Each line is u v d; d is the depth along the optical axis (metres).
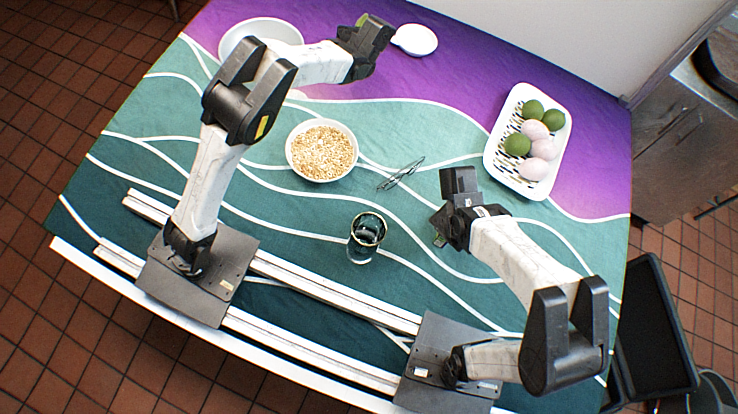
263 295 0.812
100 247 0.762
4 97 1.691
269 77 0.513
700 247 1.921
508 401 0.784
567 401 0.795
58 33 1.906
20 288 1.348
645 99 1.249
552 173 0.997
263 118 0.538
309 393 1.398
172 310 0.771
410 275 0.873
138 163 0.887
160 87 0.980
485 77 1.143
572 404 0.793
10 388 1.192
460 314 0.852
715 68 1.078
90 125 1.702
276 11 1.140
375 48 0.743
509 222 0.555
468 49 1.181
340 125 0.933
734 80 1.063
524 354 0.422
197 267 0.683
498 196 0.984
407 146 1.005
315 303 0.821
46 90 1.744
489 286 0.887
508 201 0.983
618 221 1.010
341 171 0.898
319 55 0.613
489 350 0.557
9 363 1.225
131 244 0.809
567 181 1.036
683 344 1.232
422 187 0.964
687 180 1.443
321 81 0.658
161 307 0.770
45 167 1.581
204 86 0.998
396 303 0.844
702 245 1.929
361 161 0.970
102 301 1.403
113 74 1.836
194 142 0.929
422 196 0.955
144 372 1.326
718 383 1.366
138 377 1.314
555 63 1.217
